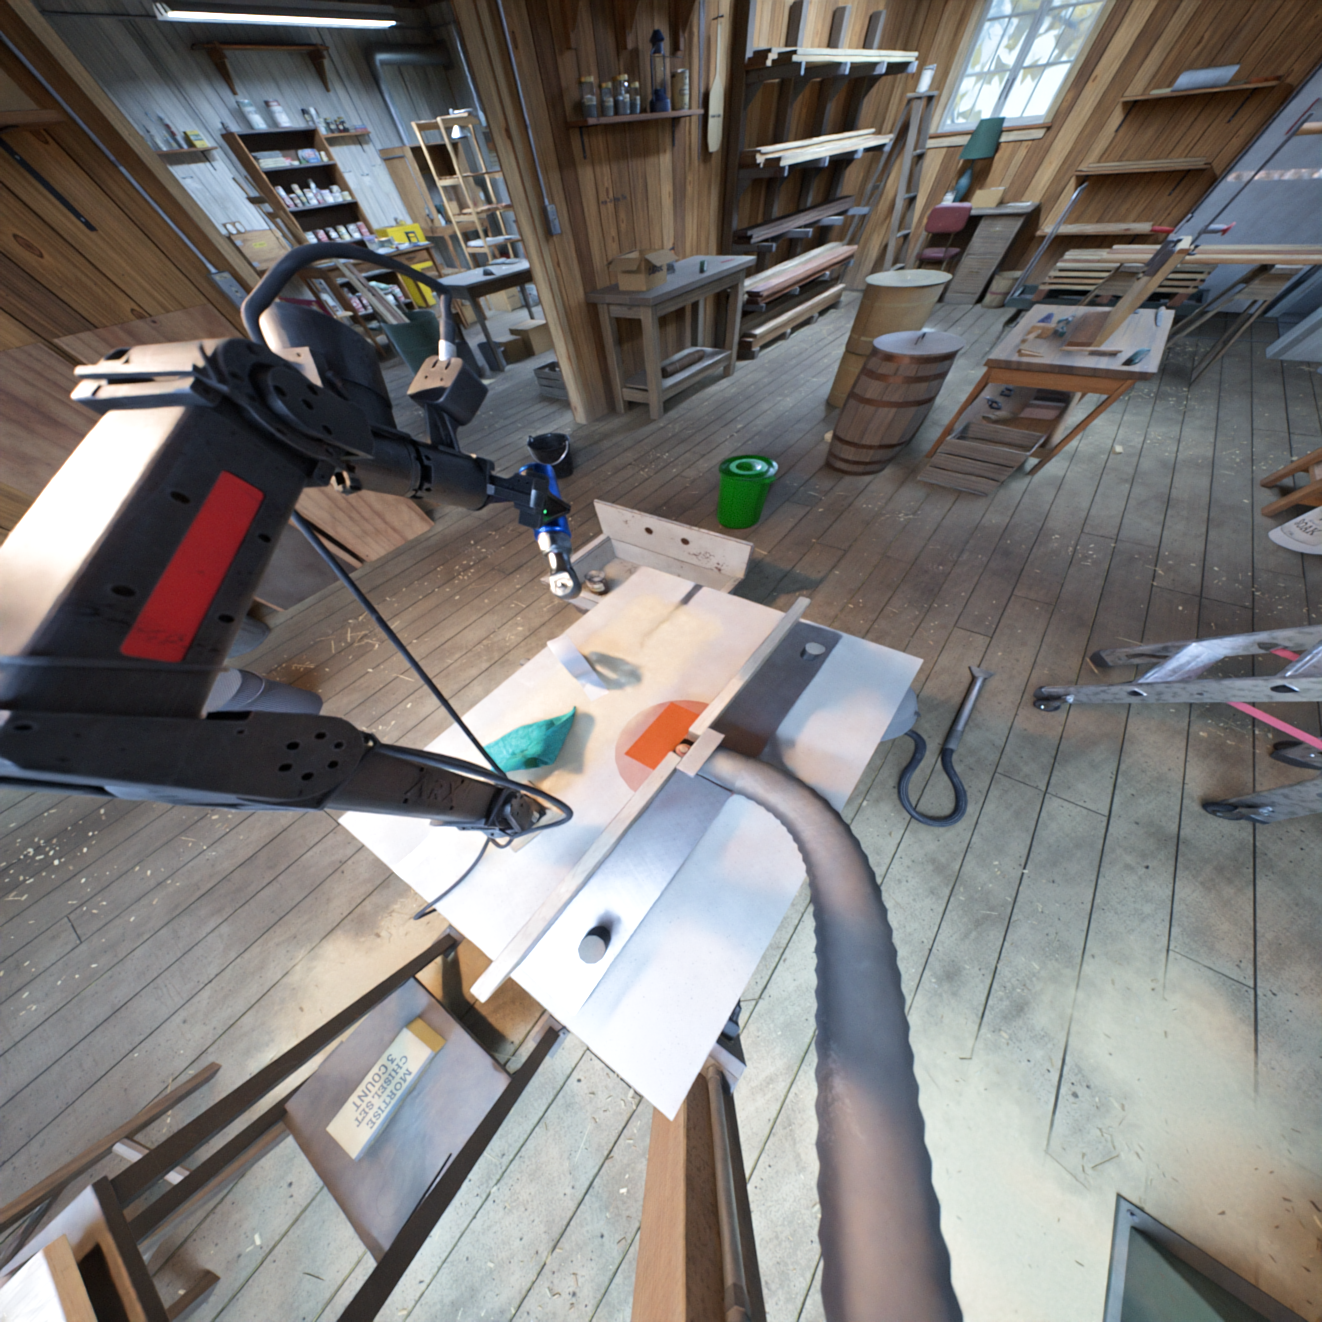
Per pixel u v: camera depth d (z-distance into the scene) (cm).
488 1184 84.1
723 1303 27.9
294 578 196.2
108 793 15.8
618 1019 37.3
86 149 107.5
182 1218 70.7
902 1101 21.6
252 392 16.7
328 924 115.4
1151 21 280.2
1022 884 109.1
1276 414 243.9
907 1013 95.5
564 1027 97.4
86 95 103.0
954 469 212.6
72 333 121.7
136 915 120.6
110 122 107.2
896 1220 18.0
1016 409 237.8
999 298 392.9
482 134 528.2
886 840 118.1
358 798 21.9
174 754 13.0
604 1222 80.1
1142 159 325.3
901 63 293.8
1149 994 94.0
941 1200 78.5
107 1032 104.1
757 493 188.0
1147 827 115.2
